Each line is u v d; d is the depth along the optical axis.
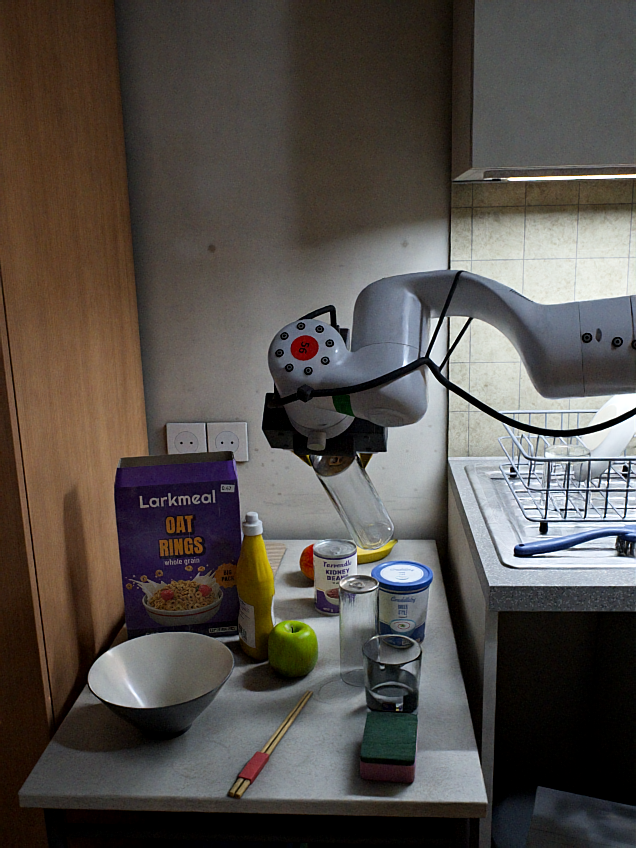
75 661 1.243
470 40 1.199
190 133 1.529
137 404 1.585
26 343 1.080
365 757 0.934
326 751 0.996
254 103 1.510
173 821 1.824
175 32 1.488
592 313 0.662
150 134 1.534
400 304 0.735
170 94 1.515
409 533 1.695
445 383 0.717
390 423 0.733
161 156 1.543
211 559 1.256
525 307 0.685
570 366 0.662
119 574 1.463
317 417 0.784
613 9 1.155
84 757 0.995
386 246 1.558
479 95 1.194
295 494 1.690
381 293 0.741
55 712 1.163
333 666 1.192
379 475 1.669
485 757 1.156
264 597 1.188
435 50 1.469
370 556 1.549
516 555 1.147
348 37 1.472
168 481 1.219
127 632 1.265
